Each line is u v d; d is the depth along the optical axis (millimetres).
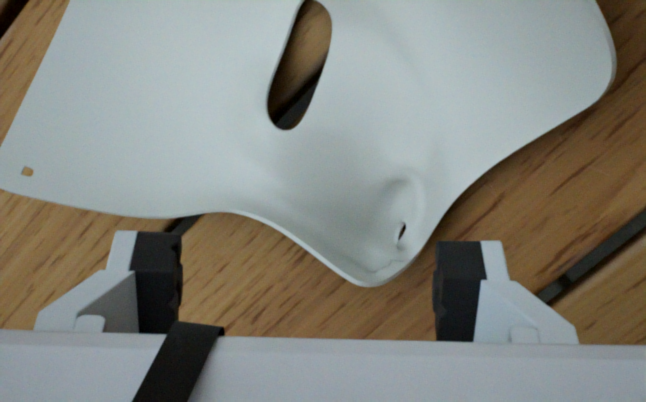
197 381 213
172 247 264
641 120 325
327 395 212
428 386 215
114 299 251
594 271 349
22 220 431
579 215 341
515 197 347
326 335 389
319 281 384
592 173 335
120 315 255
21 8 419
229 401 210
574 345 227
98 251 420
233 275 398
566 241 345
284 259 388
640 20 317
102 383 212
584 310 348
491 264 262
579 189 338
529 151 341
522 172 344
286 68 367
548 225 346
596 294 345
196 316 410
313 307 388
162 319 263
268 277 392
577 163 336
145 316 262
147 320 263
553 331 241
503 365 220
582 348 226
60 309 241
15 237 435
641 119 325
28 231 431
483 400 212
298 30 361
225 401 209
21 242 434
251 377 215
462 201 355
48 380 212
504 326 254
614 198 335
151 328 264
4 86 416
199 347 219
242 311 401
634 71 322
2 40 411
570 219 342
